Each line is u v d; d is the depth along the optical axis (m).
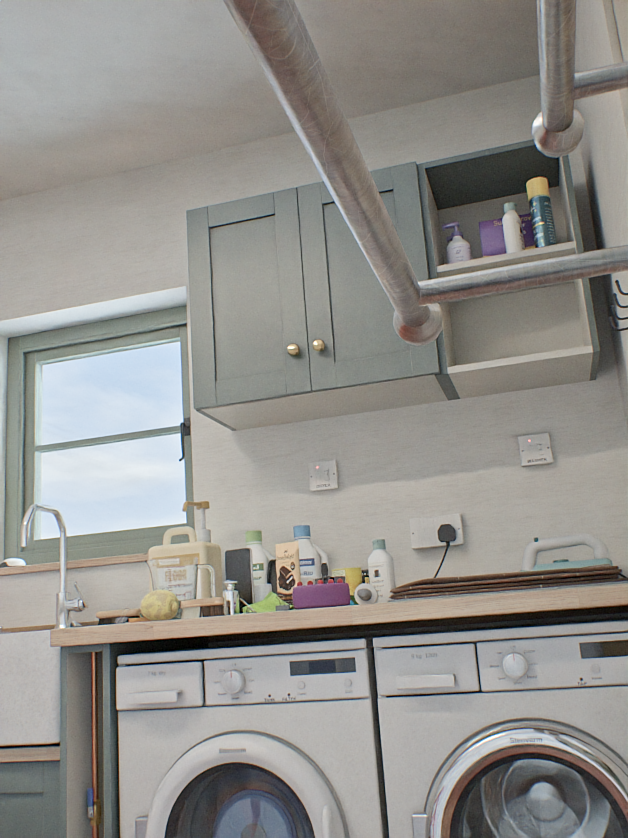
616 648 1.662
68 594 2.557
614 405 2.327
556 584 1.750
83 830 1.939
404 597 1.834
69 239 2.973
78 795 1.938
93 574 2.664
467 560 2.348
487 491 2.374
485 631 1.742
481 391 2.386
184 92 2.564
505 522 2.341
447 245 2.546
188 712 1.884
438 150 2.644
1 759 2.009
